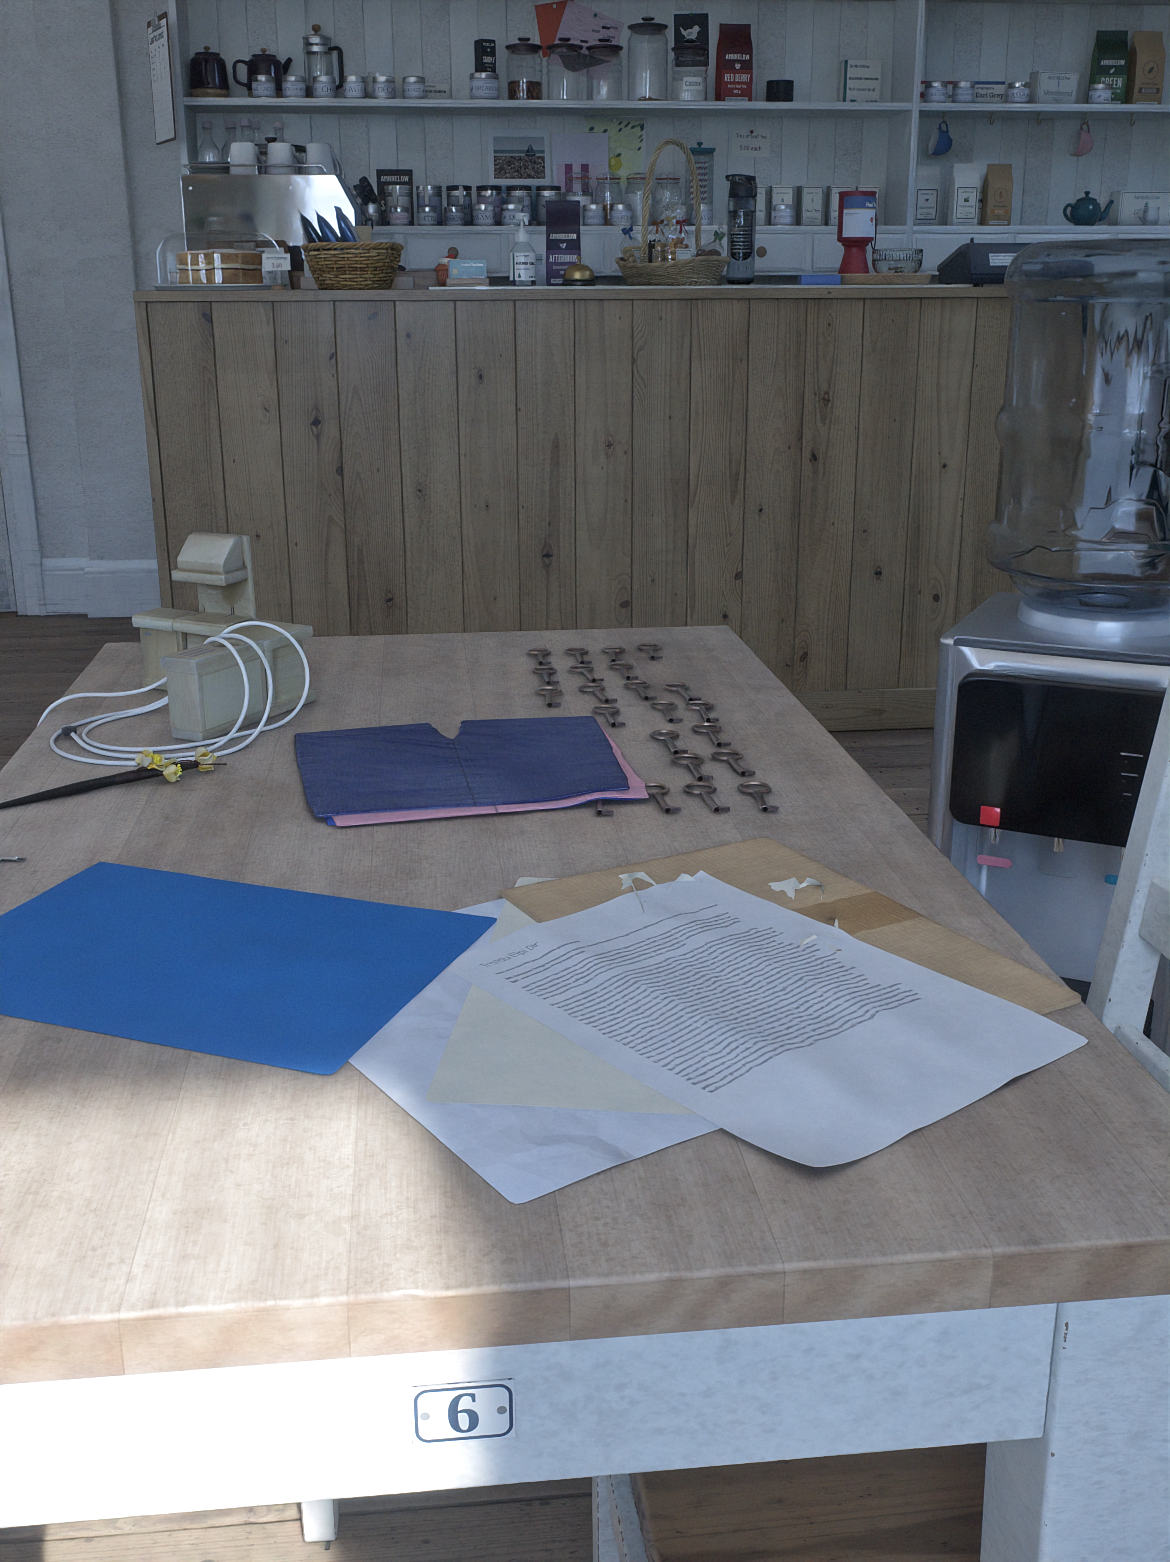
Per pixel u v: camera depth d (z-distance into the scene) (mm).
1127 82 5272
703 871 1025
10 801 1165
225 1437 642
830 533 3896
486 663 1601
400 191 5058
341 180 4088
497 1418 653
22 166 5080
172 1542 1452
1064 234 5215
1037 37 5267
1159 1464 695
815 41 5198
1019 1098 746
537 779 1202
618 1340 650
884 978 867
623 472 3795
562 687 1505
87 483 5340
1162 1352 676
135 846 1085
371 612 3836
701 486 3826
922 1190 671
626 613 3904
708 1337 654
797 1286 623
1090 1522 701
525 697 1470
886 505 3889
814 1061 769
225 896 994
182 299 3553
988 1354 674
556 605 3879
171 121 4720
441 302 3630
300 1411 643
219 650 1341
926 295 3726
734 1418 669
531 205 5235
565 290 3635
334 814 1132
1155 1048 1118
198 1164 693
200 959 902
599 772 1213
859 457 3845
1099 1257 635
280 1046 799
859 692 4018
